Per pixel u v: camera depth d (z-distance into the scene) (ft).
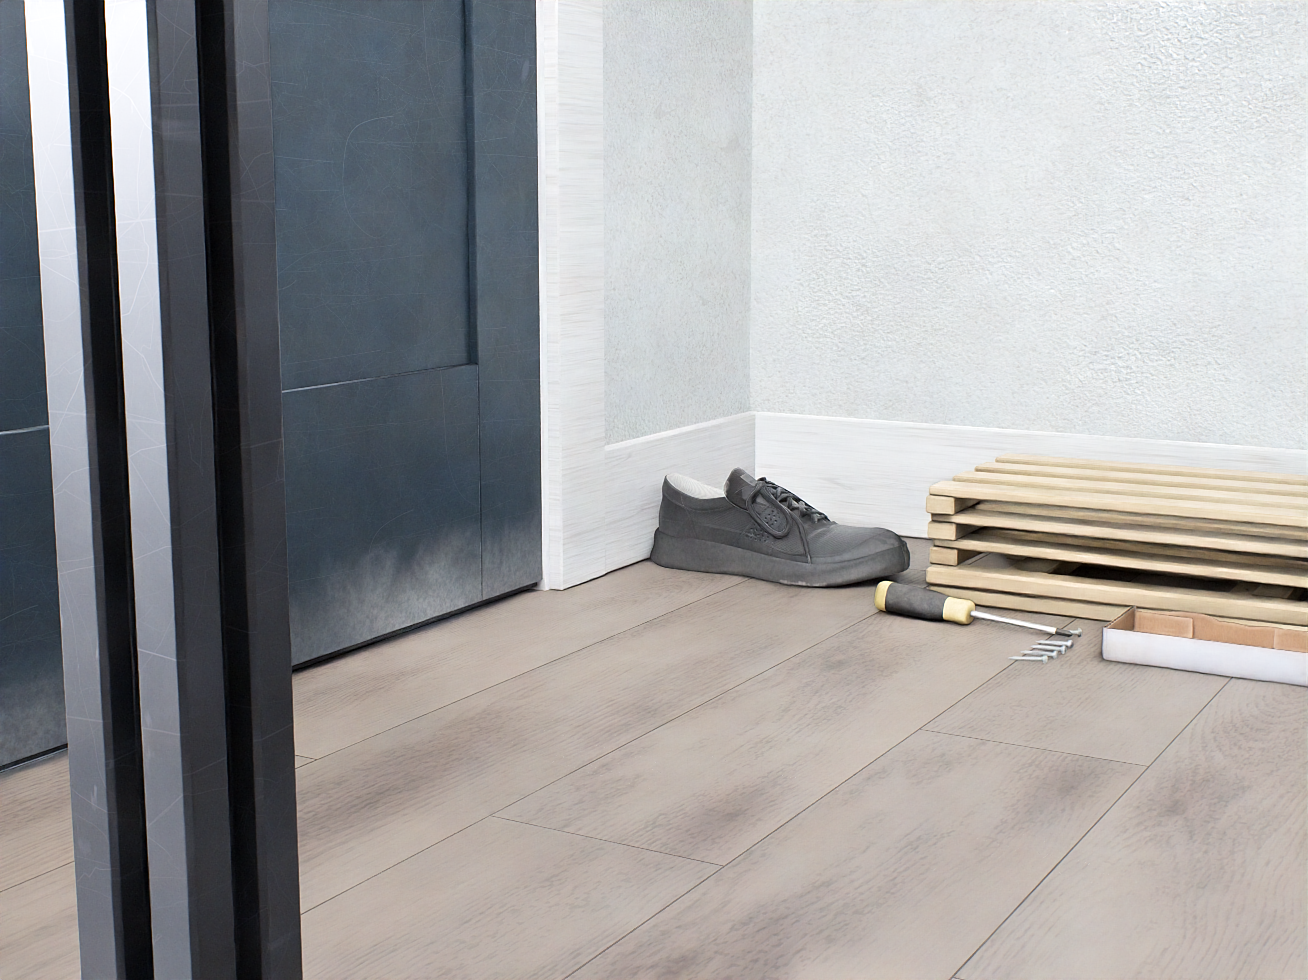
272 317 1.374
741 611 5.807
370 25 5.104
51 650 4.239
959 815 3.924
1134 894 3.486
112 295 1.333
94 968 1.411
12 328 4.096
